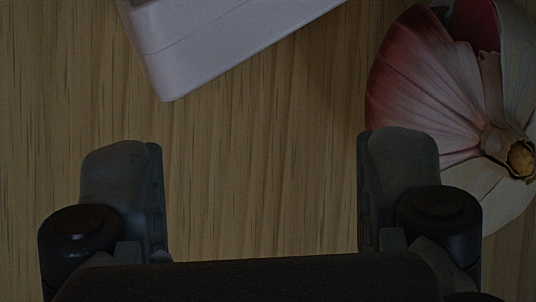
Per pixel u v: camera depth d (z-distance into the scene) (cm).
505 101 31.6
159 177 20.0
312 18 27.6
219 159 35.7
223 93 35.3
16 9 33.5
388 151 19.1
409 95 31.8
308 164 36.4
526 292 39.0
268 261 9.6
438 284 9.5
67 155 34.6
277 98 35.7
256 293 9.2
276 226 36.6
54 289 17.6
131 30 28.9
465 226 17.3
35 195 34.7
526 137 30.4
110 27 34.2
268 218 36.4
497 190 32.2
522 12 33.3
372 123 33.3
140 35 27.1
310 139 36.2
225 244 36.3
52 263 17.4
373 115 33.2
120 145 19.8
